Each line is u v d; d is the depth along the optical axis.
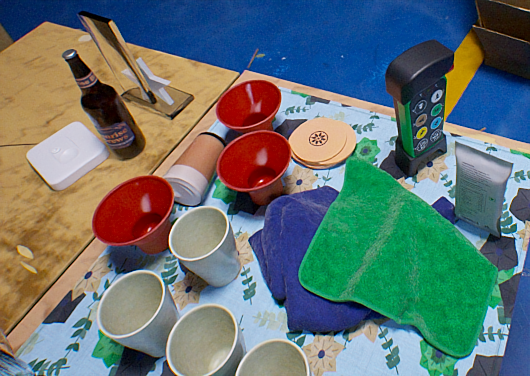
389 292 0.633
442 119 0.779
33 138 0.967
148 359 0.640
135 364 0.637
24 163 0.920
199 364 0.597
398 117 0.745
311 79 1.987
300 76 2.007
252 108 0.900
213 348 0.619
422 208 0.731
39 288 0.730
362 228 0.723
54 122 0.996
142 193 0.756
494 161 0.606
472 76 1.911
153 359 0.639
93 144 0.905
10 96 1.071
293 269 0.659
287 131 0.915
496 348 0.611
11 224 0.820
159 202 0.755
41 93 1.068
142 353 0.646
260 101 0.898
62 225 0.809
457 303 0.650
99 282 0.726
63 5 2.613
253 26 2.303
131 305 0.634
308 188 0.815
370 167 0.812
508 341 1.203
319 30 2.230
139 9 2.510
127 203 0.748
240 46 2.197
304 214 0.710
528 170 0.801
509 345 1.197
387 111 0.931
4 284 0.740
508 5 1.551
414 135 0.750
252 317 0.667
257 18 2.349
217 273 0.664
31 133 0.978
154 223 0.780
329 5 2.374
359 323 0.648
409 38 2.125
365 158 0.850
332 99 0.969
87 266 0.750
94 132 0.964
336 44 2.142
